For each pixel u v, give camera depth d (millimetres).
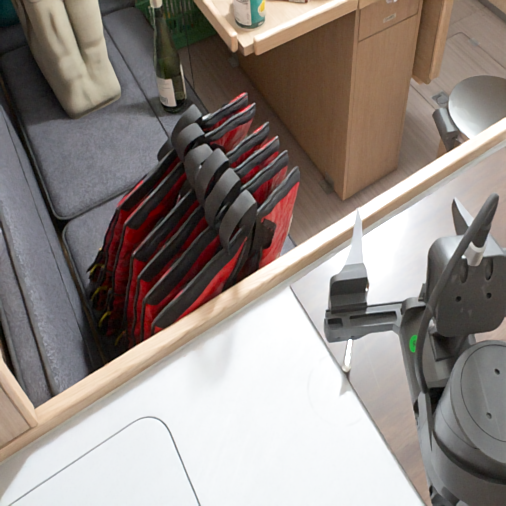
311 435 646
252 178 865
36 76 1742
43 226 1229
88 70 1580
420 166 2193
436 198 841
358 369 687
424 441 353
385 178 2157
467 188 852
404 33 1760
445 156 867
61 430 649
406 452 631
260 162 880
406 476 620
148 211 853
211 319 712
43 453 634
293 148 2248
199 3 1493
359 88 1782
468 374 308
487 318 344
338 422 654
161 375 687
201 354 703
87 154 1543
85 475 621
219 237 716
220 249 785
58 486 614
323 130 2023
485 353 314
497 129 900
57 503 605
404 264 774
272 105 2363
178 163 870
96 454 634
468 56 2582
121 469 624
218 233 756
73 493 610
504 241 796
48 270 967
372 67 1762
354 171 2025
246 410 662
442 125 1660
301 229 2019
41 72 1754
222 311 717
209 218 734
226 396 672
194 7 2709
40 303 794
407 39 1785
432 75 1874
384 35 1711
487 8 2799
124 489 613
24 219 948
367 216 801
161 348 686
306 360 698
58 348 767
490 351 315
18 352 730
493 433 291
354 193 2106
